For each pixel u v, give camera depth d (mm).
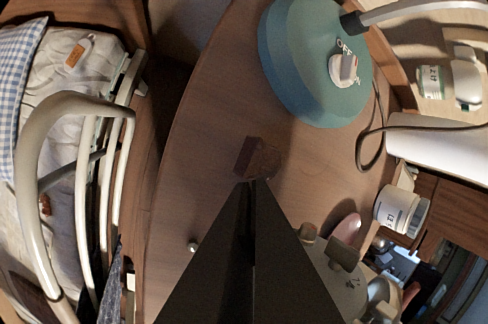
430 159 155
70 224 242
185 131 108
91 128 143
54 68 161
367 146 197
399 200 207
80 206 149
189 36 358
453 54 73
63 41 150
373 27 118
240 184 69
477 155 78
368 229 267
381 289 75
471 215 272
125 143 343
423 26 90
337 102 121
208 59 102
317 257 91
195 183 119
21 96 114
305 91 110
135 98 563
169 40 394
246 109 121
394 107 219
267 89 124
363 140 180
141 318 775
